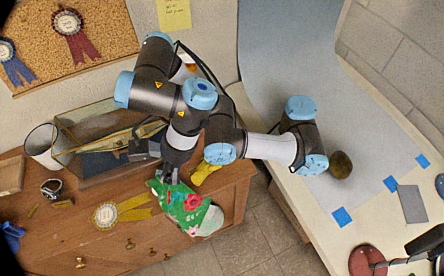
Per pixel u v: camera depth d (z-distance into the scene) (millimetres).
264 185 1473
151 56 380
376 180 702
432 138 789
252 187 1464
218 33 770
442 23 609
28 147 600
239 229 1312
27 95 610
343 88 948
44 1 451
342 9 933
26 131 697
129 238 669
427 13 646
